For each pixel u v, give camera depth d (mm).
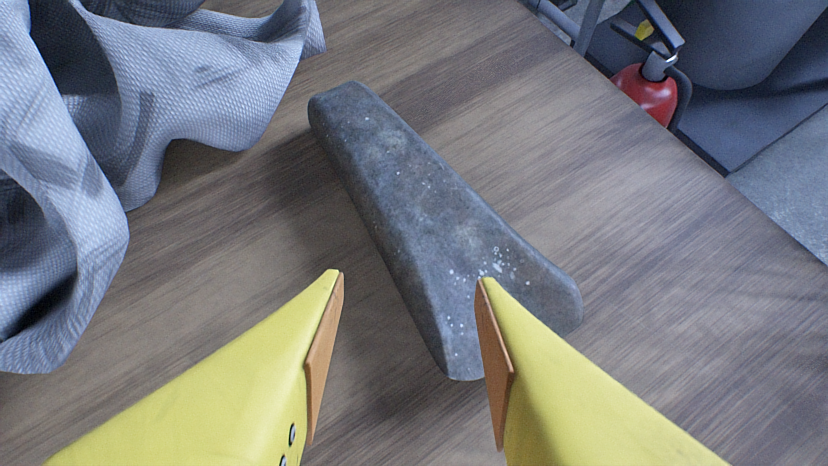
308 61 283
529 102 269
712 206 239
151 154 217
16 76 176
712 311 216
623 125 262
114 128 205
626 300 218
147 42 200
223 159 252
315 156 253
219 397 80
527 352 100
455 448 191
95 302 178
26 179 190
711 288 220
